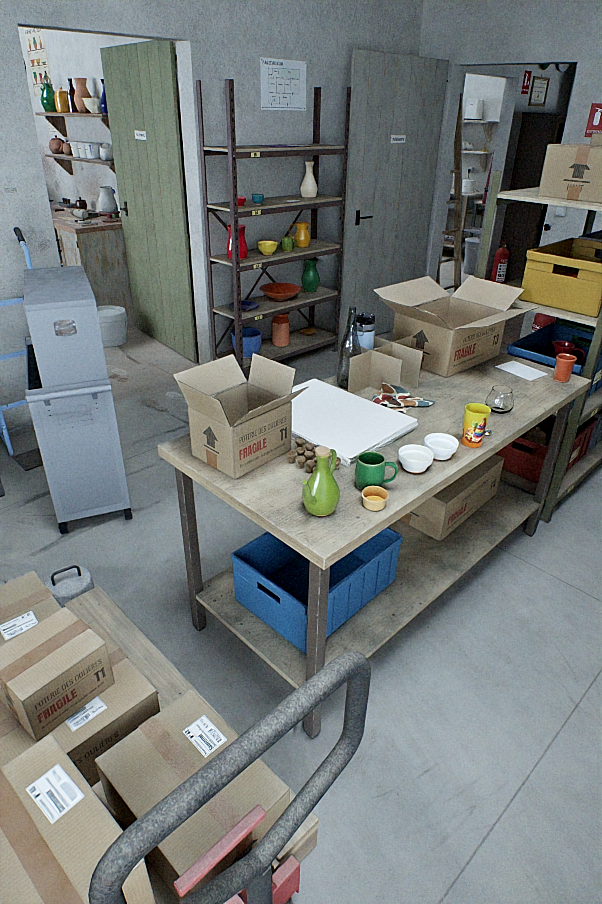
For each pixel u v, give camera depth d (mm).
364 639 1968
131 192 4460
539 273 2539
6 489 3020
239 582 2039
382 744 1850
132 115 4079
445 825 1639
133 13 3064
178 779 1398
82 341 2318
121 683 1629
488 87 7297
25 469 3180
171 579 2476
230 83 3260
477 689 2035
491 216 2535
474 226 7559
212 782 537
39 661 1482
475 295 2609
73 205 5485
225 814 1329
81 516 2688
